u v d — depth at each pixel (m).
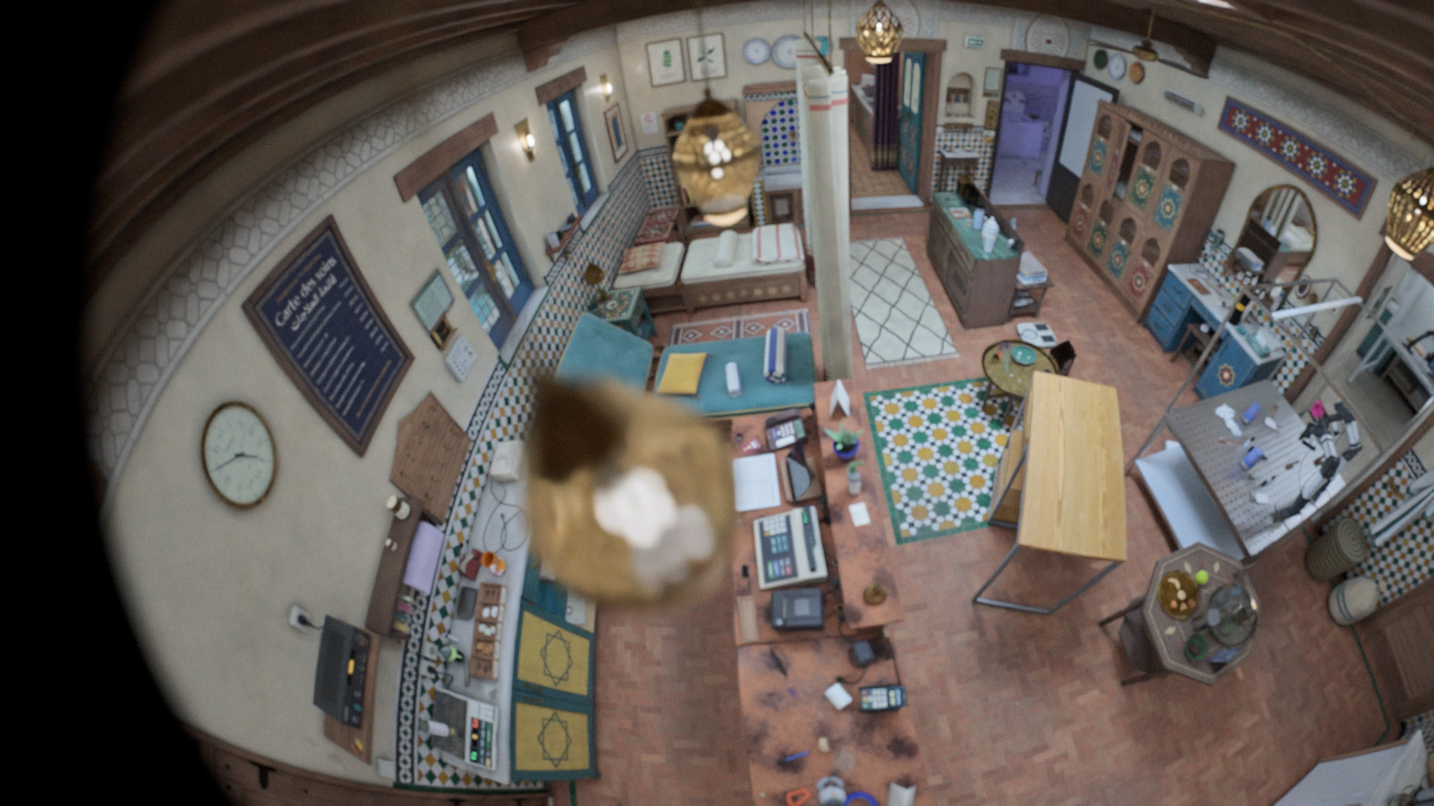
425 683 0.862
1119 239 4.381
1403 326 3.090
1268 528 1.804
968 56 4.700
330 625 0.502
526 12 1.808
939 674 2.018
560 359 2.591
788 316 4.233
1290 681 1.549
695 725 1.713
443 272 1.621
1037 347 3.345
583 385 0.263
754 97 4.564
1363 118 1.665
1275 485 2.004
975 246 3.739
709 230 5.459
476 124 1.772
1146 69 3.854
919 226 5.604
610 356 2.854
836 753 1.111
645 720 1.681
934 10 4.249
